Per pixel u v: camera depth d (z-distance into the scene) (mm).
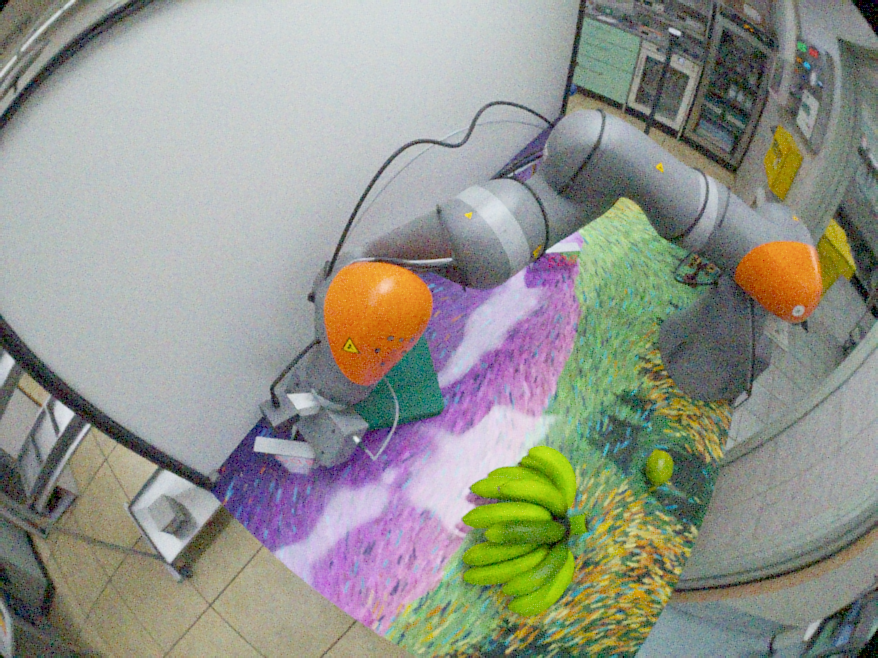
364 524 615
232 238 460
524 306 860
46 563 853
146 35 197
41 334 248
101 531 1089
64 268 255
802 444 622
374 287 440
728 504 863
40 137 154
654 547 572
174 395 484
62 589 806
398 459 680
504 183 492
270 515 614
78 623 714
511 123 1030
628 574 549
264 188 463
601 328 832
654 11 2162
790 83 1060
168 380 462
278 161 458
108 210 280
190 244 404
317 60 404
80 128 198
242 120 372
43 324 248
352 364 480
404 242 533
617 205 1072
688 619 957
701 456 662
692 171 475
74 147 203
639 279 913
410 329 472
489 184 496
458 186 960
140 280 359
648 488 637
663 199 476
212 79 303
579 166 488
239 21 277
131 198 299
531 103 1075
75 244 258
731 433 1387
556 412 728
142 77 229
